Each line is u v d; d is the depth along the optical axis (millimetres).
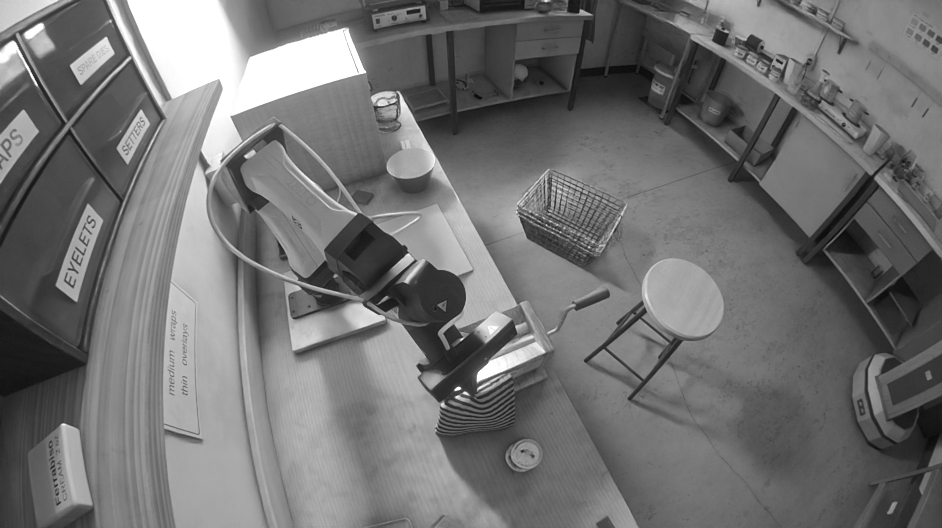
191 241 563
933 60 809
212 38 820
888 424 988
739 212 2222
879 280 1552
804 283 1835
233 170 371
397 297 394
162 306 184
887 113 1291
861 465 1058
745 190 2377
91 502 88
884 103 1286
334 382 666
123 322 162
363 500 528
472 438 608
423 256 852
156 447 127
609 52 3177
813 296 1770
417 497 538
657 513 1148
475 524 510
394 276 395
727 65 2474
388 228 906
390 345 721
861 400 1193
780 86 1745
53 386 124
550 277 1887
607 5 2765
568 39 2332
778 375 1478
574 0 2086
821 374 1442
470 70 2873
